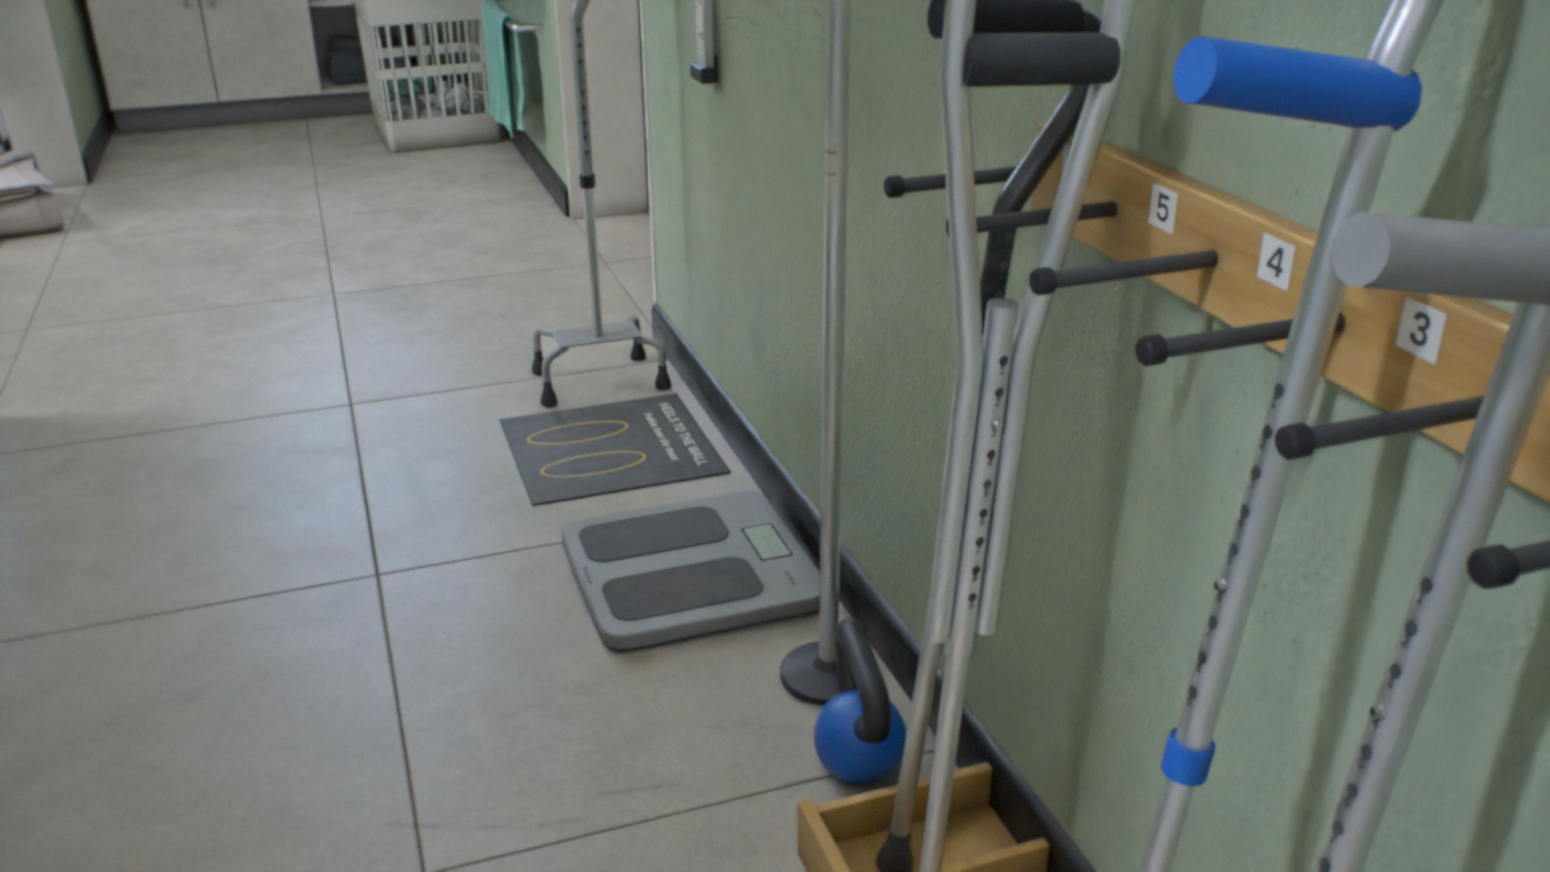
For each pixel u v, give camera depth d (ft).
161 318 9.041
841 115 4.358
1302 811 3.094
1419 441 2.580
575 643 5.615
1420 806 2.728
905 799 4.245
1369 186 2.227
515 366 8.260
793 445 6.311
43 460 7.164
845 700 4.762
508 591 5.977
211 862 4.494
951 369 4.532
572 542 6.152
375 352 8.478
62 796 4.791
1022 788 4.445
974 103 4.088
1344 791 2.308
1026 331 3.142
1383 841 2.849
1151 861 2.830
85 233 10.749
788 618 5.770
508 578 6.074
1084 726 4.025
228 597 5.949
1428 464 2.567
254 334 8.767
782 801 4.742
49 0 11.652
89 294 9.472
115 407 7.761
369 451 7.230
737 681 5.371
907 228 4.699
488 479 6.933
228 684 5.377
